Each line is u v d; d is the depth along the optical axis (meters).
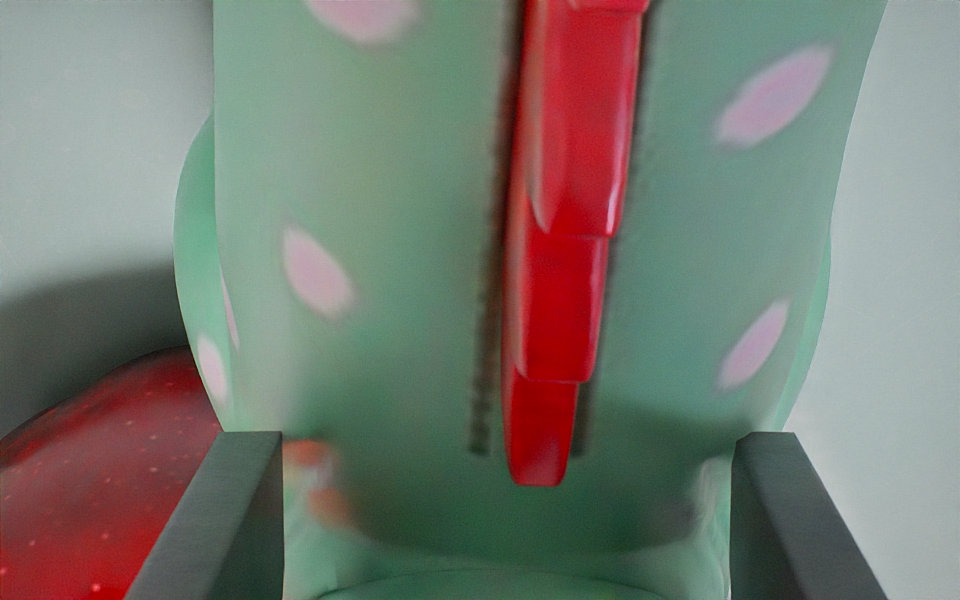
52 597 0.223
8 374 0.268
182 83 0.229
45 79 0.229
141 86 0.230
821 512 0.143
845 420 0.273
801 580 0.127
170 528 0.139
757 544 0.148
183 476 0.231
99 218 0.246
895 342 0.261
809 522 0.140
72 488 0.232
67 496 0.231
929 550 0.295
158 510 0.227
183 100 0.231
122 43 0.225
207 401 0.243
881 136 0.234
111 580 0.223
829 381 0.267
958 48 0.224
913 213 0.243
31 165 0.239
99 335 0.262
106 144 0.237
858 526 0.290
